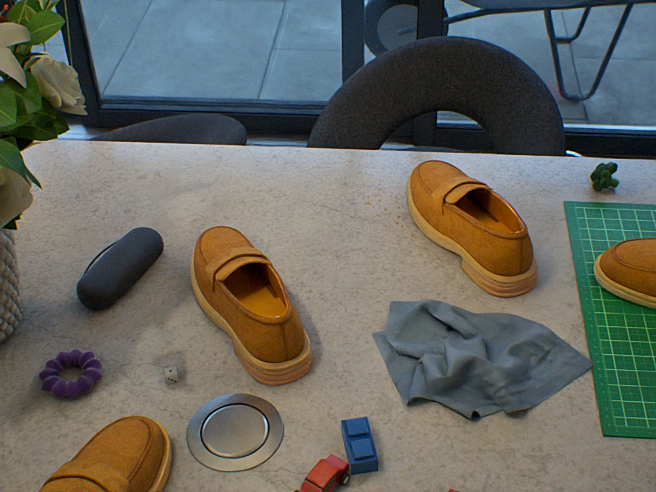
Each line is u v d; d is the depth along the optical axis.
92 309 1.236
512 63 1.864
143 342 1.187
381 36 3.455
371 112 1.904
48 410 1.103
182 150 1.523
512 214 1.251
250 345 1.112
